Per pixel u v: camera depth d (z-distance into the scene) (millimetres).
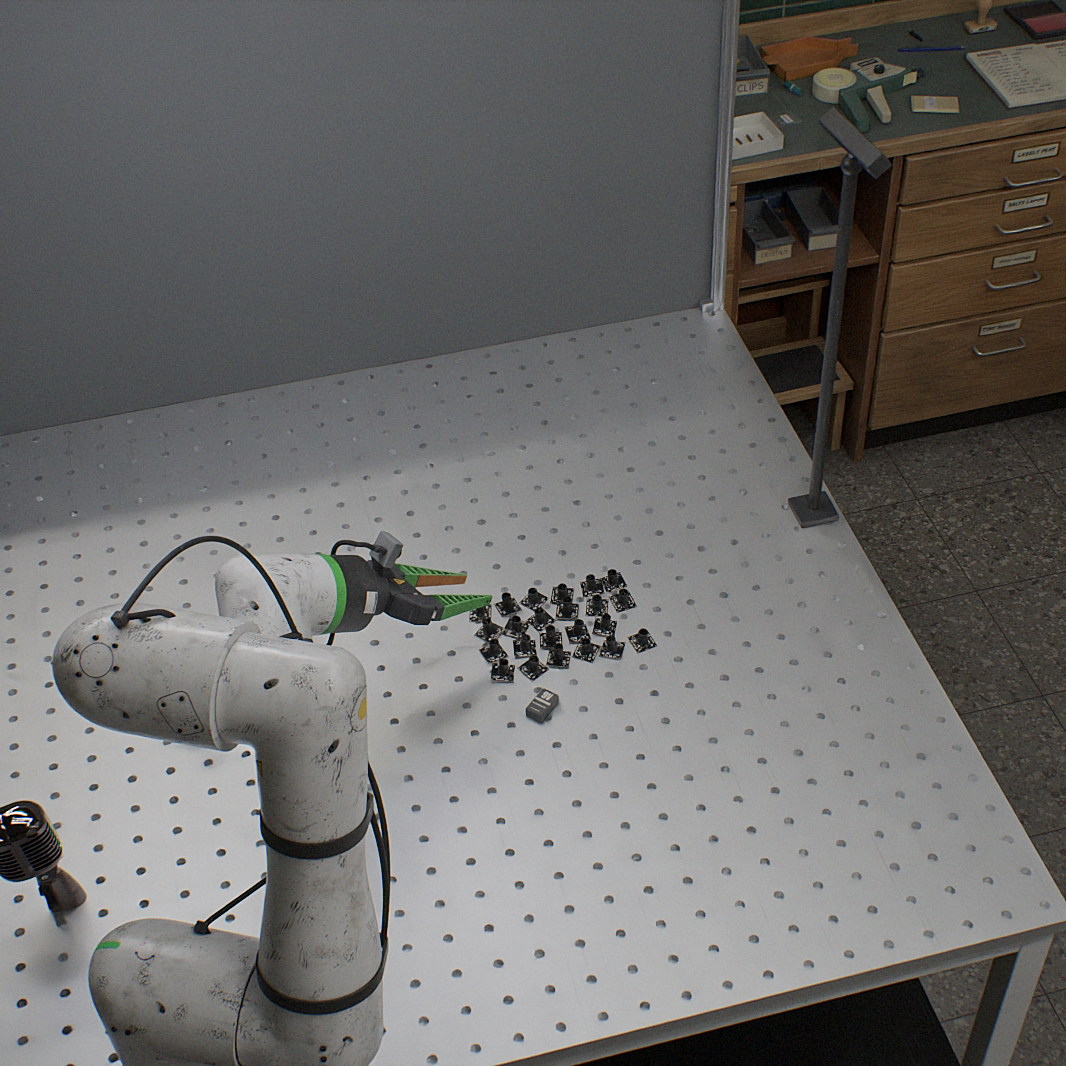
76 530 2496
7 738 2206
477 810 2092
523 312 2760
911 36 3413
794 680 2229
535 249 2676
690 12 2448
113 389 2657
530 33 2406
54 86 2279
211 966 1657
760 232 3399
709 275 2805
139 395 2679
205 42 2290
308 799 1479
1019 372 3631
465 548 2438
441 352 2775
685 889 1995
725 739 2160
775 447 2576
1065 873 2921
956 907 1963
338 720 1449
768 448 2575
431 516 2490
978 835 2037
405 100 2430
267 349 2679
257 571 1926
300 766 1460
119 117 2335
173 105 2343
